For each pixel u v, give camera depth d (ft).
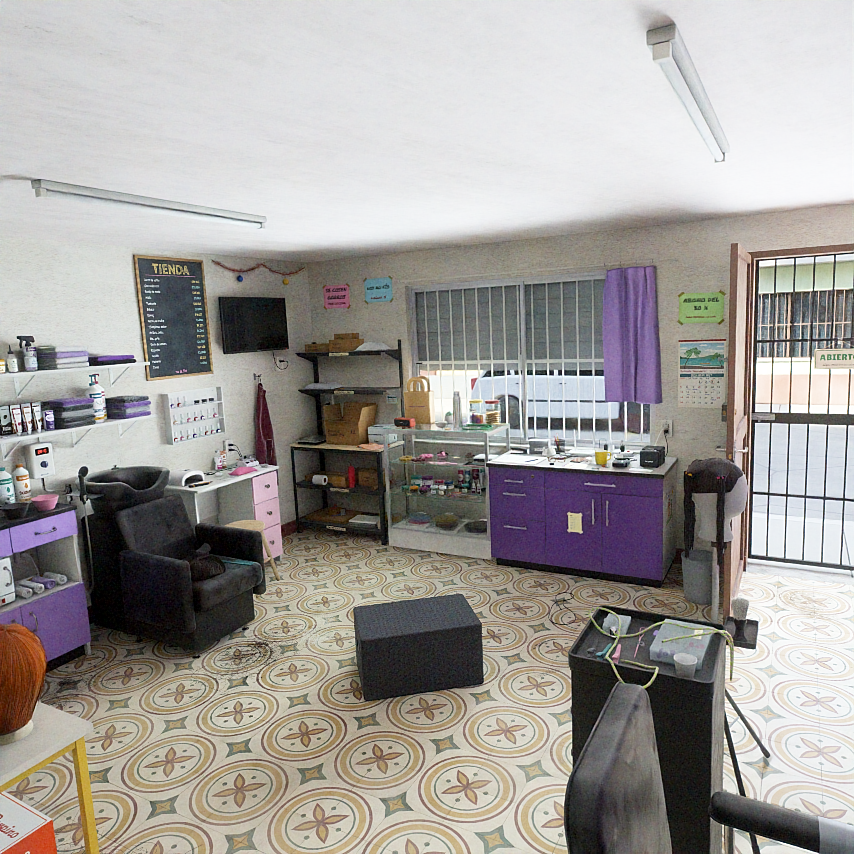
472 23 4.378
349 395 19.600
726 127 7.161
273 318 18.006
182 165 7.706
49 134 6.318
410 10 4.156
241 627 13.388
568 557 15.082
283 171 8.225
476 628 10.713
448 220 12.797
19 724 5.676
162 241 13.856
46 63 4.698
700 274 14.565
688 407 15.099
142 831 7.996
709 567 13.272
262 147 7.105
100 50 4.527
